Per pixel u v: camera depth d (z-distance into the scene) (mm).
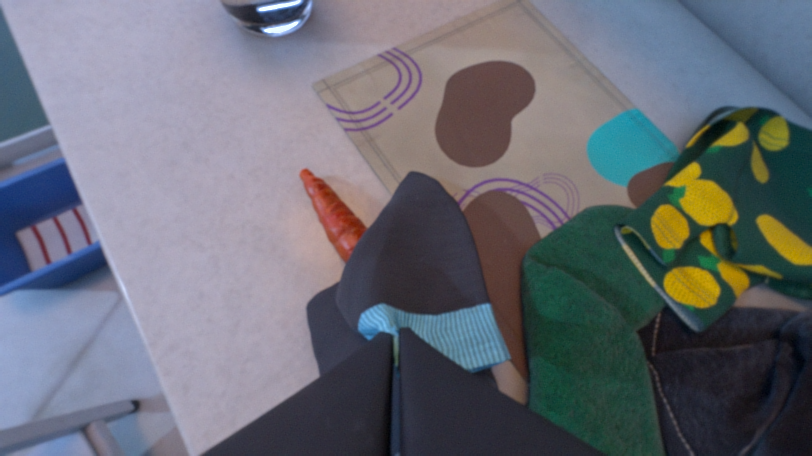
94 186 175
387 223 153
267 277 168
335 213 164
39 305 808
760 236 181
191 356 153
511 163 203
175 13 219
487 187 195
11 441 497
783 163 220
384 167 193
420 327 125
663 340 172
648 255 180
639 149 216
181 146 187
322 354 145
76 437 607
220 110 198
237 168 186
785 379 154
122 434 739
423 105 211
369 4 239
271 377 153
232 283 165
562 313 149
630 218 179
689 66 250
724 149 197
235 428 145
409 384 63
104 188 175
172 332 155
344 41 225
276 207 181
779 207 206
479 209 190
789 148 222
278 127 198
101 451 616
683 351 166
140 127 189
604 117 222
